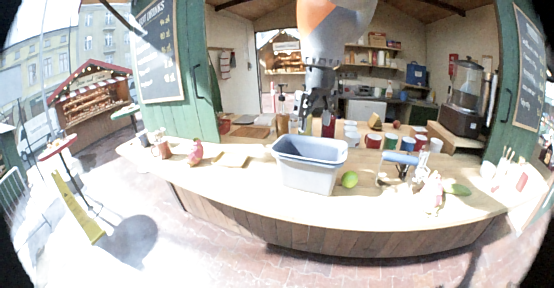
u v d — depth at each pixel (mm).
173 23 609
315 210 408
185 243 1113
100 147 3082
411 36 1795
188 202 1361
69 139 841
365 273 798
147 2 608
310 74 363
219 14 1715
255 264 991
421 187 402
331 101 456
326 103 416
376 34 1879
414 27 1703
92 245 690
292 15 2339
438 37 1339
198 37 615
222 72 1913
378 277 733
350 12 266
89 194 1370
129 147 832
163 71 747
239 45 2286
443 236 617
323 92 397
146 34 691
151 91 847
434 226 271
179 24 614
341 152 465
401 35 1864
